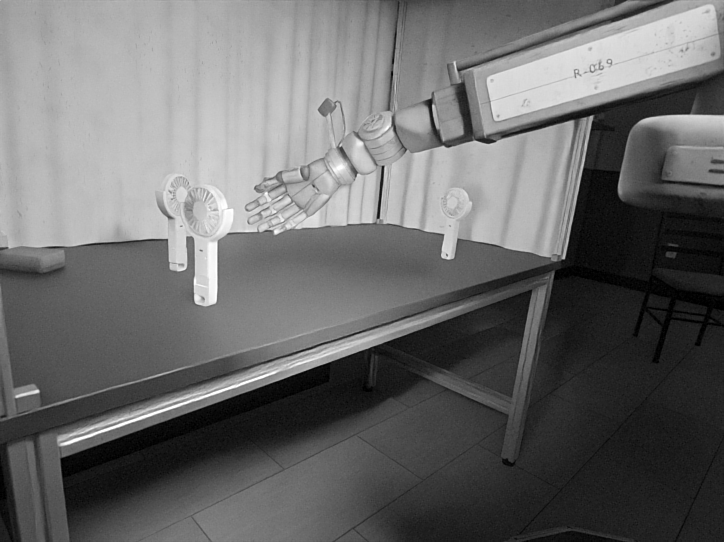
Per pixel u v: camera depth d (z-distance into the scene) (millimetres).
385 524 1267
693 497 1472
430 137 694
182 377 543
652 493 1476
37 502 475
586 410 1965
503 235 1532
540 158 1410
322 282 942
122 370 522
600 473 1556
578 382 2224
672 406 2060
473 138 694
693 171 421
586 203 4355
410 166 1740
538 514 1350
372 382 1973
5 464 460
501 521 1310
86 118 1042
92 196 1091
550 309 3359
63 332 607
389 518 1289
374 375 1966
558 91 593
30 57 940
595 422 1876
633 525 1333
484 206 1564
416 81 1682
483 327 2873
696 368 2508
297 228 1543
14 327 609
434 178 1677
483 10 1472
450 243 1255
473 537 1246
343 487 1394
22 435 432
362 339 805
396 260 1199
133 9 1050
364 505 1329
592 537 942
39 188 1006
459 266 1191
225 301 780
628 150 484
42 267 843
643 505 1418
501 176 1520
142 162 1152
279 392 1838
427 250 1366
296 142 1472
